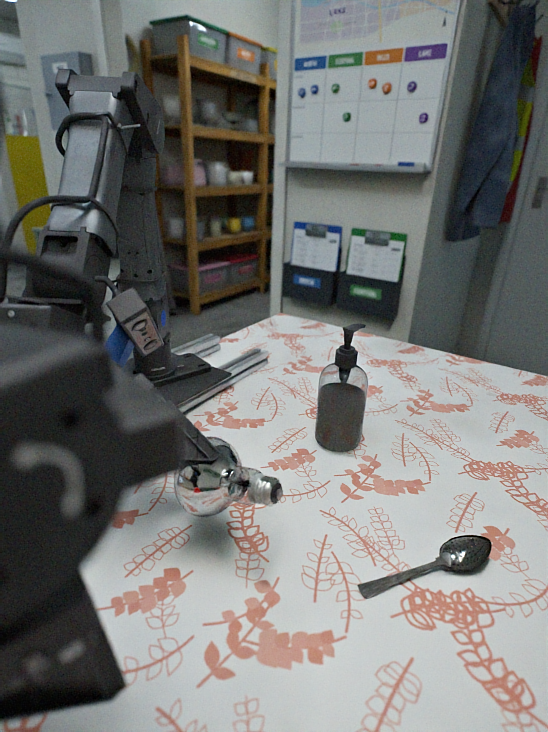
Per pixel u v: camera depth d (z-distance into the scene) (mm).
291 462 614
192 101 3396
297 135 1762
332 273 1816
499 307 2633
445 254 1958
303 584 437
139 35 2905
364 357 960
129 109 513
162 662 366
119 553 463
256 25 3759
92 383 123
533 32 1541
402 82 1499
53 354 115
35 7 2340
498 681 362
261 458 619
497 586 444
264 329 1099
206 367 777
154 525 500
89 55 2224
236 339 1030
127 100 500
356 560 466
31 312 366
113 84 489
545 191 2282
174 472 168
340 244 1824
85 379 121
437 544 490
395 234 1683
